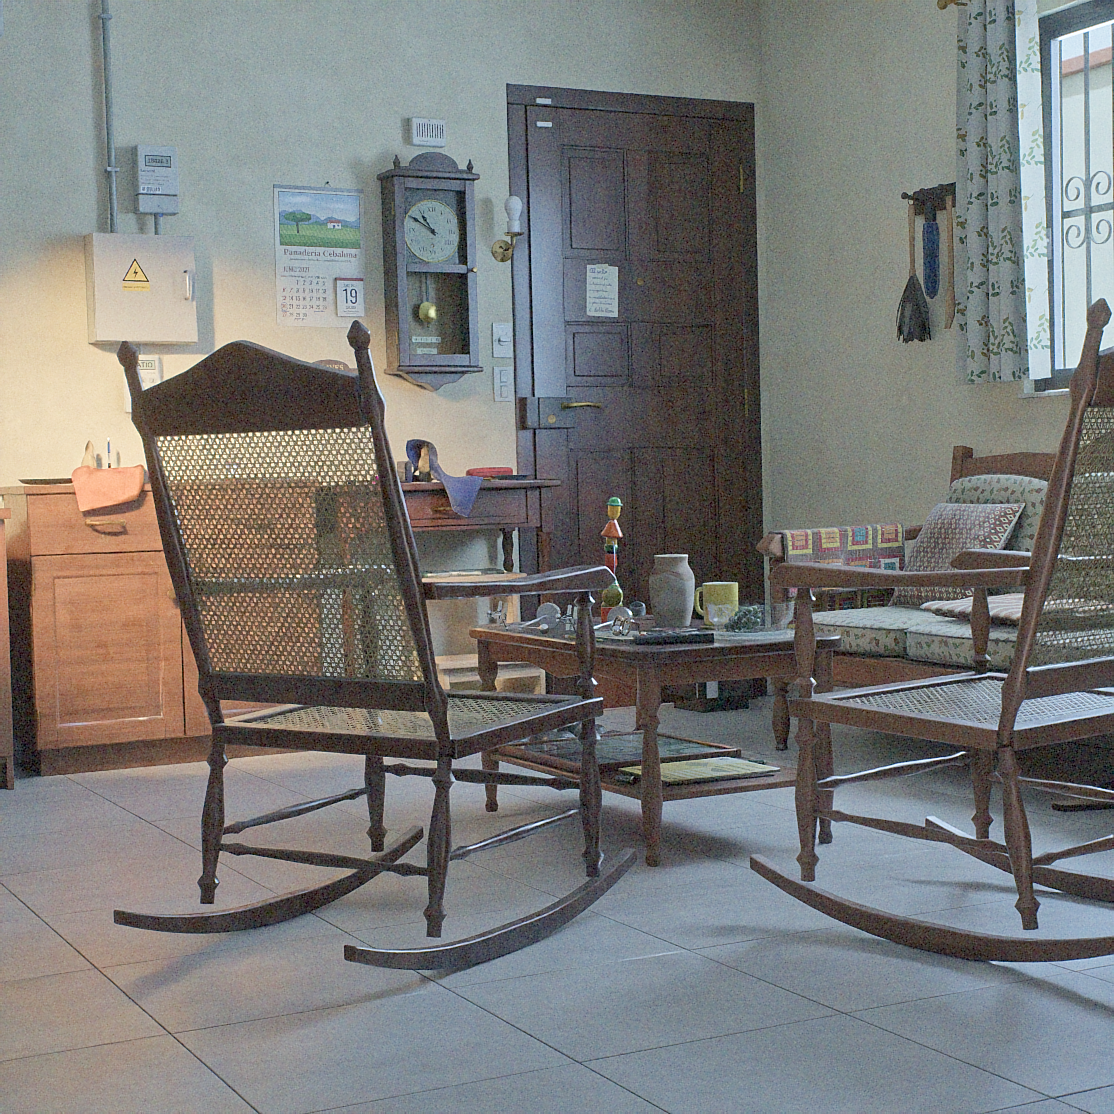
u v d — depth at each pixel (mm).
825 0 6413
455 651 6267
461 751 3099
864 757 5318
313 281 6011
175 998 3002
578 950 3233
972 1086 2476
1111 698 3439
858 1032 2723
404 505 2984
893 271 6141
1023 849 3015
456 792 4900
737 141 6712
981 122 5587
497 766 4595
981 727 3057
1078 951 2945
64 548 5328
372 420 2941
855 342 6337
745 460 6757
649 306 6564
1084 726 3156
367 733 3184
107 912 3623
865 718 3233
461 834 4318
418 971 3124
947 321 5810
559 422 6379
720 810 4538
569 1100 2458
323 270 6026
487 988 3007
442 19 6198
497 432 6320
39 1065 2674
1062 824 4259
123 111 5728
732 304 6718
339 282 6037
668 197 6591
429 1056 2662
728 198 6700
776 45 6680
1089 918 3373
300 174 5987
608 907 3549
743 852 4030
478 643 4584
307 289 6003
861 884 3691
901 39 6060
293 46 5968
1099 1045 2638
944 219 5905
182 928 3295
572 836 4258
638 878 3797
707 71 6662
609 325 6499
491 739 3166
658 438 6592
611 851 4076
